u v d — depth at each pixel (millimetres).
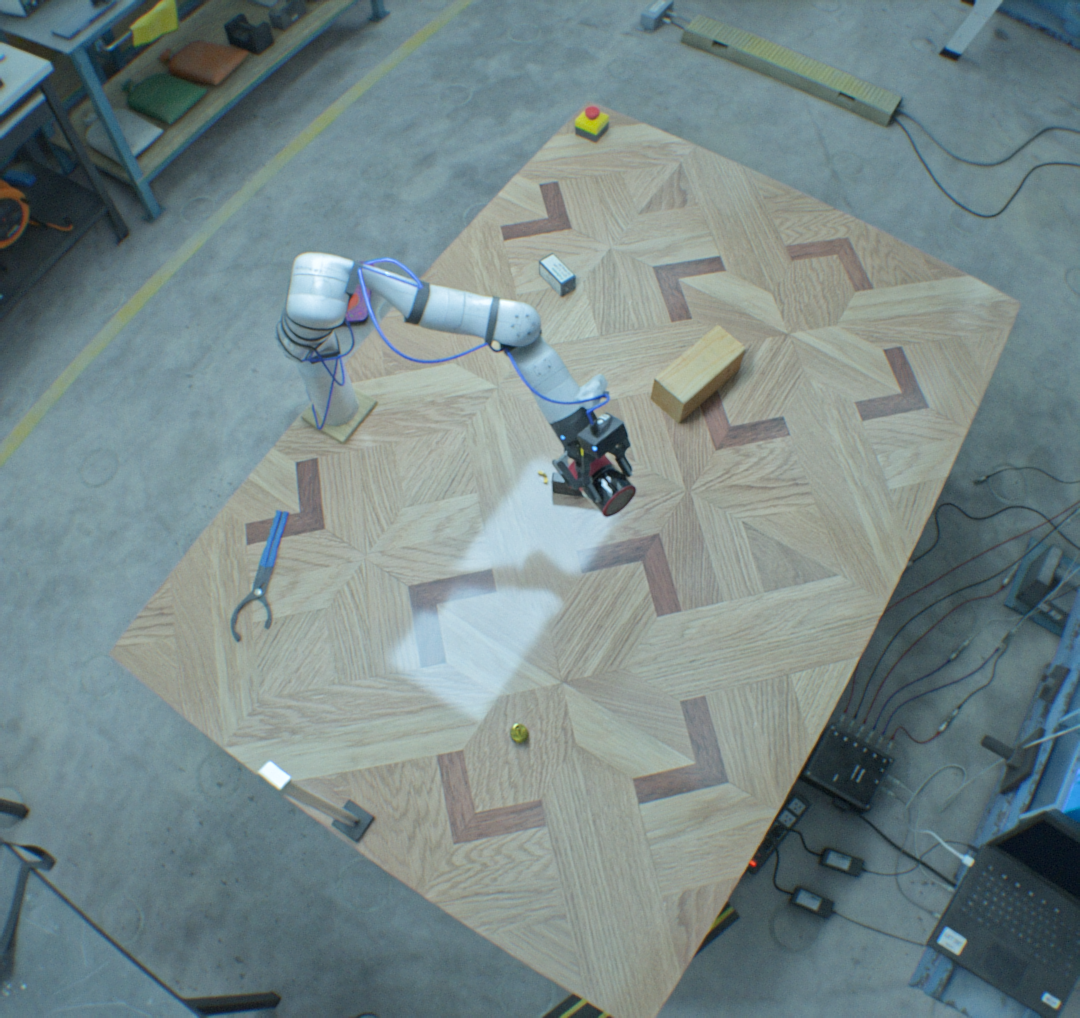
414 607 1831
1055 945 1593
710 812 1651
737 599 1834
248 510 1927
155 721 2424
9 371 2958
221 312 3042
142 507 2717
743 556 1874
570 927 1562
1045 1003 1542
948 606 2560
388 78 3570
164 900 2206
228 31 3337
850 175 3307
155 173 3134
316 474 1964
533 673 1771
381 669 1775
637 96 3497
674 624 1813
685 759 1696
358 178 3308
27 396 2908
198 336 2999
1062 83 3627
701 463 1968
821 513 1915
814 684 1755
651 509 1922
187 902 2207
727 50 3579
